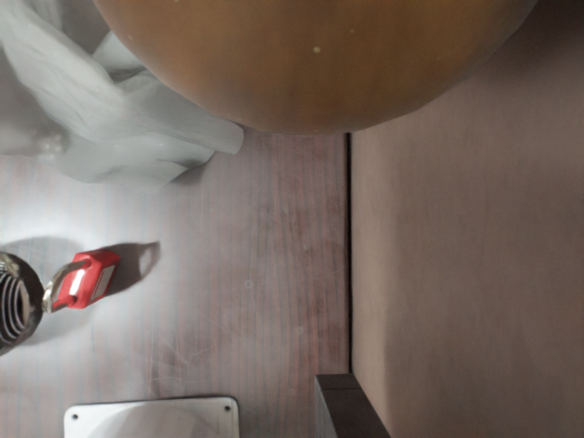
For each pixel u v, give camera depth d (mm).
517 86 136
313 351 369
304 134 92
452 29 66
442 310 193
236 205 366
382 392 289
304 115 79
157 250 363
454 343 181
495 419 150
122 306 362
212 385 365
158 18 68
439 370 197
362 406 156
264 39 64
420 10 62
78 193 360
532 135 129
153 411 343
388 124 270
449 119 184
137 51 81
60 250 360
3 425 358
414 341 228
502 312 145
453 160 181
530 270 130
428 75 74
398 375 255
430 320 207
